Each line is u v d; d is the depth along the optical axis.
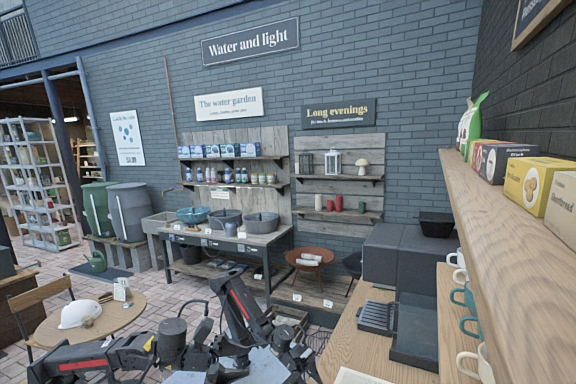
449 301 0.700
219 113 3.504
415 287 1.154
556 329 0.158
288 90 3.082
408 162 2.733
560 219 0.279
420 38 2.455
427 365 1.080
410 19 2.454
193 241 3.370
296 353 0.883
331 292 2.964
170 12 3.673
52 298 3.578
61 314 1.770
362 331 1.322
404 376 1.068
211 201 3.923
